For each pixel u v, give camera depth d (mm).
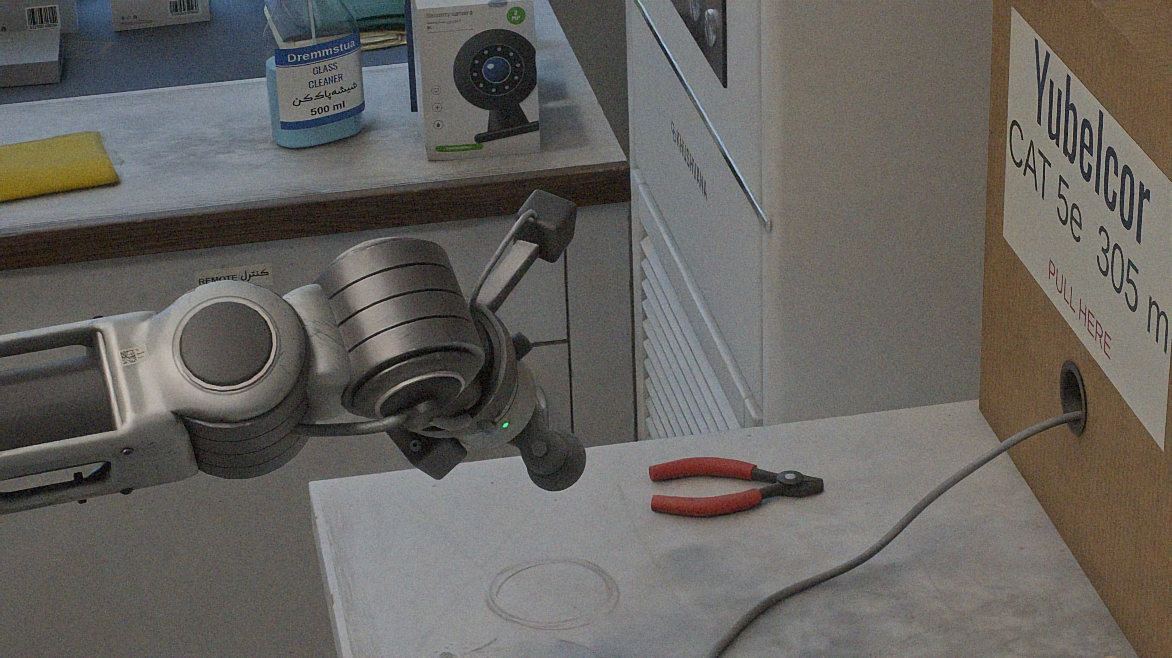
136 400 1245
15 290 2516
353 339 1271
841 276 1904
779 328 1914
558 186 2546
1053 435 1663
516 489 1740
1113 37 1483
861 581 1635
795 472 1727
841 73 1835
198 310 1258
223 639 2721
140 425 1242
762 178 1880
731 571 1649
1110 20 1486
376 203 2520
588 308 2633
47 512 2622
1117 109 1490
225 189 2536
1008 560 1650
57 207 2513
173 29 2890
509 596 1633
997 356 1757
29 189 2528
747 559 1660
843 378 1940
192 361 1246
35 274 2512
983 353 1786
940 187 1887
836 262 1898
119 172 2577
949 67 1848
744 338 1998
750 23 1862
